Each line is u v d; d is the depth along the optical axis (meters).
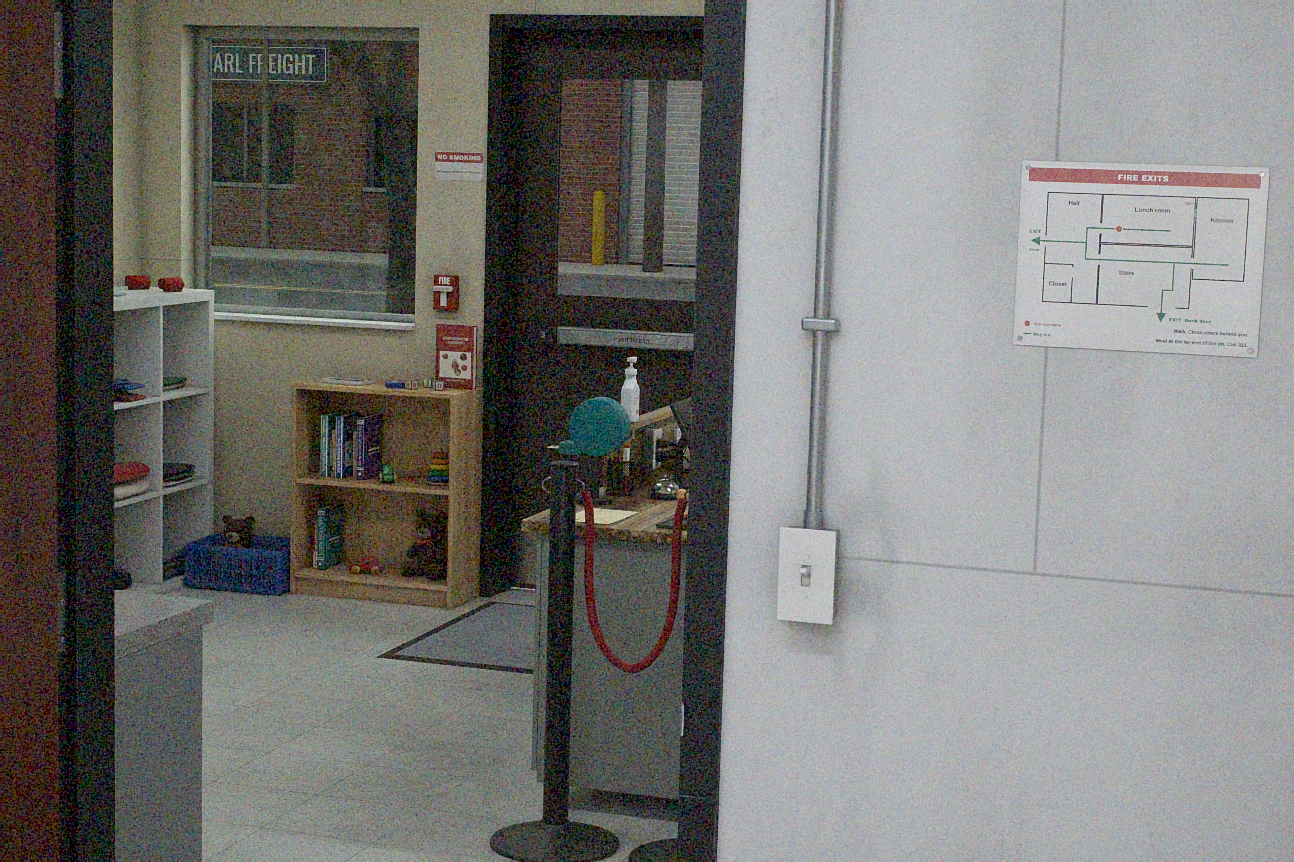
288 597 8.237
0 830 2.980
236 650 7.364
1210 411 2.531
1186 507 2.553
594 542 5.571
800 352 2.675
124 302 7.828
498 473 8.330
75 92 2.986
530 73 8.234
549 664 5.336
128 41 8.459
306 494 8.332
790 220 2.659
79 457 3.057
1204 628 2.562
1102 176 2.536
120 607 3.731
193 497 8.528
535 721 5.680
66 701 3.091
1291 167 2.472
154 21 8.510
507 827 5.486
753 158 2.665
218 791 5.776
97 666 3.162
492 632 7.718
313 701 6.727
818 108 2.633
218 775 5.919
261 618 7.864
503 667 7.212
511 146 8.227
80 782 3.118
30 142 2.884
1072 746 2.627
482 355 8.246
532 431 8.400
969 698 2.660
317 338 8.451
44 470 2.951
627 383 6.275
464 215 8.203
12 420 2.918
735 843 2.776
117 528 8.239
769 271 2.675
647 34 8.021
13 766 2.979
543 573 5.625
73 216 3.007
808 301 2.664
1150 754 2.599
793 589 2.674
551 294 8.314
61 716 3.081
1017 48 2.551
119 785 3.560
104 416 3.134
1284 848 2.563
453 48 8.138
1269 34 2.463
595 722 5.628
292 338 8.485
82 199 3.020
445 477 8.148
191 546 8.324
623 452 6.043
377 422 8.311
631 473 6.087
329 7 8.274
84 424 3.064
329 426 8.262
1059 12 2.532
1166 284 2.528
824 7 2.616
